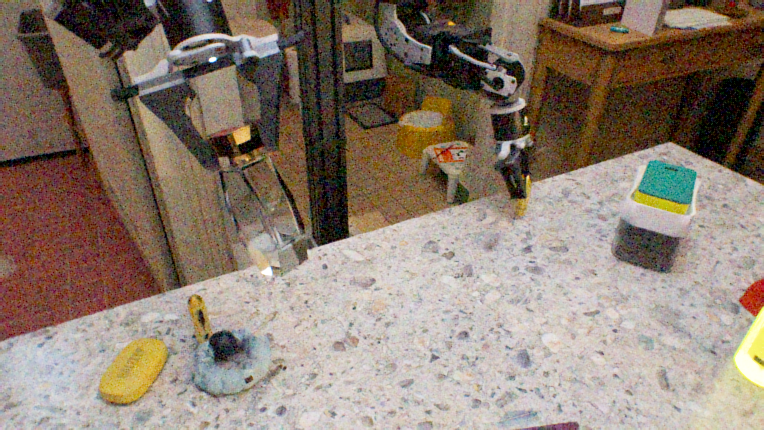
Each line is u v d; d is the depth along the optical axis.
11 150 2.337
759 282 0.738
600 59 1.427
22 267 1.807
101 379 0.569
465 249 0.808
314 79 0.835
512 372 0.617
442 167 2.209
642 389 0.603
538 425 0.560
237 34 2.576
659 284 0.754
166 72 0.465
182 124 0.457
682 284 0.756
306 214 2.122
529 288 0.739
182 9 0.444
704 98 2.244
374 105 3.050
